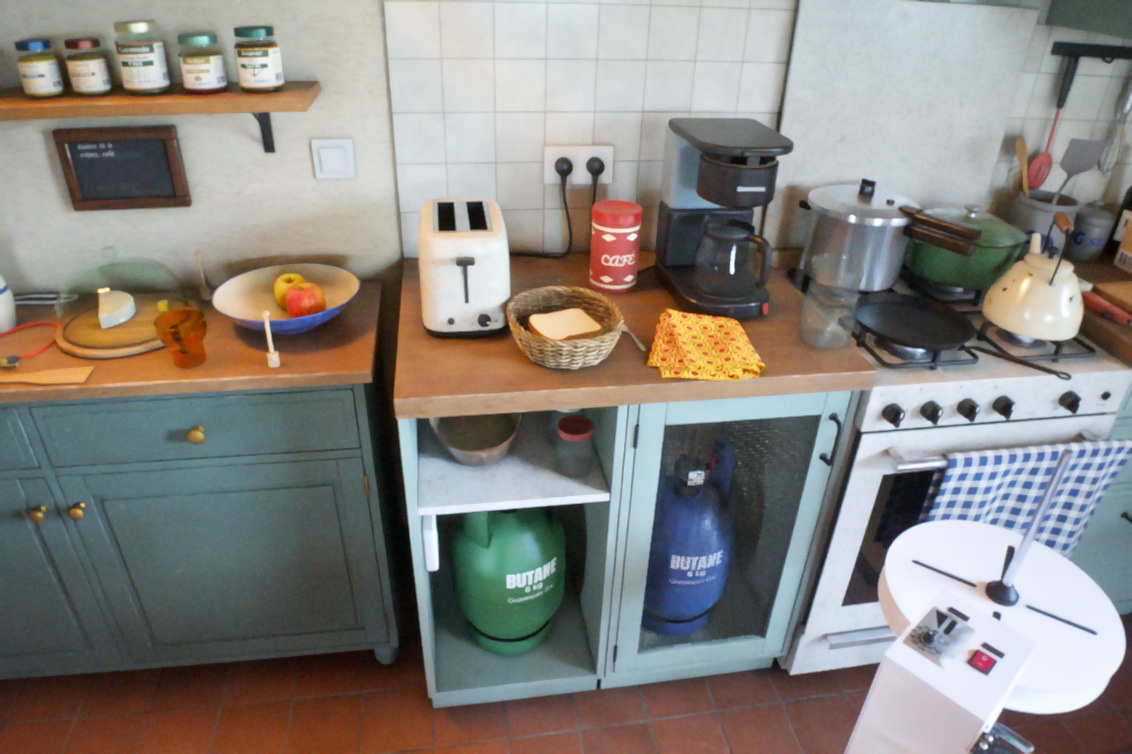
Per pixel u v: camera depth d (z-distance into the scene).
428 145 1.586
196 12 1.393
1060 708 1.022
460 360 1.304
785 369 1.311
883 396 1.363
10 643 1.588
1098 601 1.138
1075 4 1.564
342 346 1.439
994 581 1.152
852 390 1.331
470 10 1.464
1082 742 1.669
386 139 1.574
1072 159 1.604
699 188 1.400
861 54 1.600
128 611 1.591
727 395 1.291
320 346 1.437
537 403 1.237
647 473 1.398
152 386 1.309
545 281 1.613
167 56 1.423
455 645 1.739
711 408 1.344
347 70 1.491
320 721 1.681
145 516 1.473
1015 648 0.881
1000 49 1.640
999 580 1.141
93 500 1.438
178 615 1.621
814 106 1.644
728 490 1.684
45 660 1.628
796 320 1.485
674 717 1.721
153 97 1.317
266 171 1.566
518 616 1.620
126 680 1.747
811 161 1.710
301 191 1.600
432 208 1.424
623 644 1.641
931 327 1.469
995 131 1.742
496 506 1.386
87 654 1.637
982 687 0.832
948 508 1.450
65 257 1.586
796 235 1.802
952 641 0.889
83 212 1.545
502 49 1.511
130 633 1.624
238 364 1.368
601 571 1.552
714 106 1.640
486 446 1.519
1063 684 1.004
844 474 1.502
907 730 0.881
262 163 1.557
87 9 1.357
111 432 1.362
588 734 1.678
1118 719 1.722
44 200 1.518
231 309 1.478
